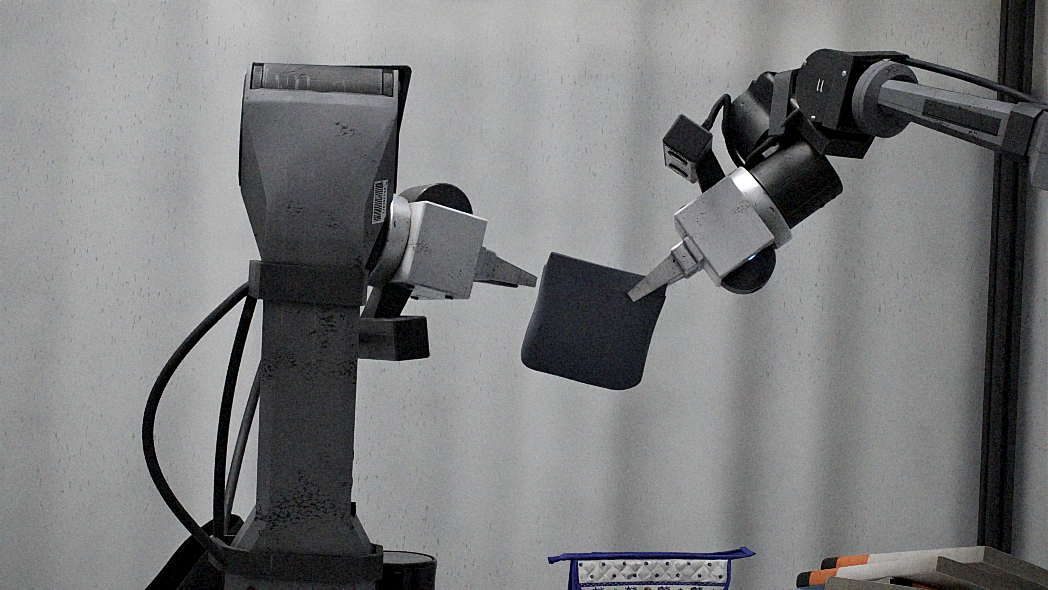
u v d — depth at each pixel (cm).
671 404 210.3
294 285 92.8
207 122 198.5
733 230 136.9
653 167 209.5
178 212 197.6
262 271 92.7
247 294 97.0
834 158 213.8
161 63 196.5
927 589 153.7
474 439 205.2
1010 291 215.0
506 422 205.8
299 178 93.6
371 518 201.5
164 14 196.5
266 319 94.0
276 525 95.8
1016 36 214.1
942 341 216.6
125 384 195.7
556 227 206.2
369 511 201.4
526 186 206.0
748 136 142.8
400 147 202.3
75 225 195.8
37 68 194.0
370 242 94.7
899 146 216.3
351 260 93.2
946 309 216.7
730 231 136.9
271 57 198.4
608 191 207.0
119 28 195.4
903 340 216.3
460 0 204.1
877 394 216.4
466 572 205.2
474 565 205.2
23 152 193.6
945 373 216.6
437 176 203.6
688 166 139.7
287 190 93.3
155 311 196.6
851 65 133.5
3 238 193.1
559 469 206.1
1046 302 213.7
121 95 195.5
